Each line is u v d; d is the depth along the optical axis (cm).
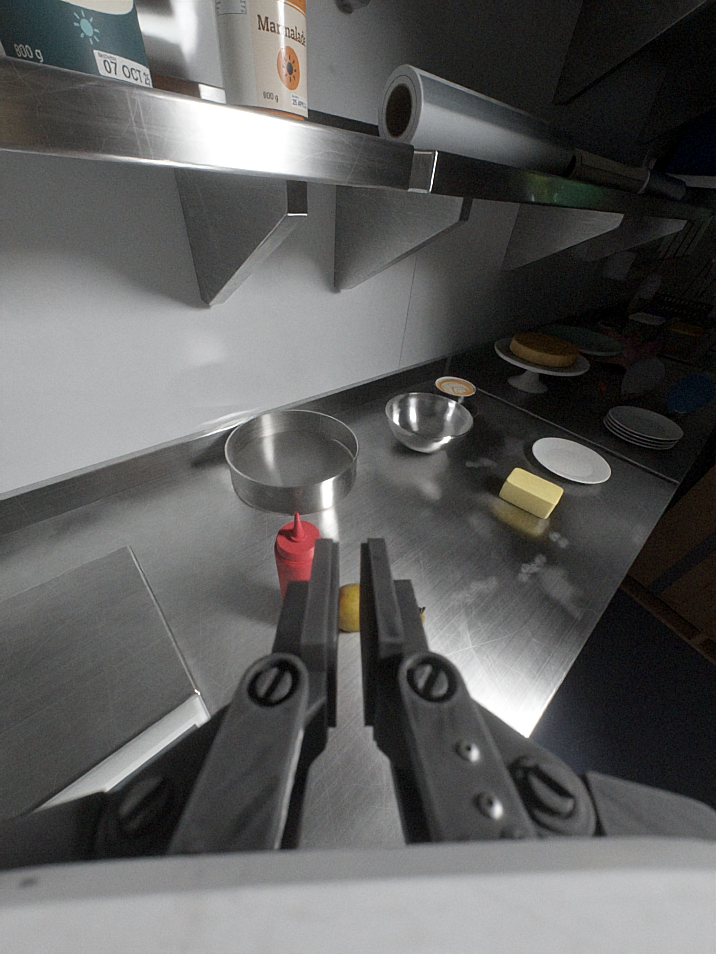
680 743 116.7
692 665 137.4
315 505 59.4
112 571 39.8
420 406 83.4
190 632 43.3
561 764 5.4
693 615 137.9
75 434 52.8
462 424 78.3
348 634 44.9
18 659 32.2
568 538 61.2
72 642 33.7
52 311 43.6
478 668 43.1
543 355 95.1
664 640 144.5
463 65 61.6
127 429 57.4
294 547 33.8
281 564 34.5
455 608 49.0
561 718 119.2
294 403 76.9
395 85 41.7
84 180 39.4
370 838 31.1
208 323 56.8
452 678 6.3
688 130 125.9
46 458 52.0
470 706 5.7
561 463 77.4
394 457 74.9
